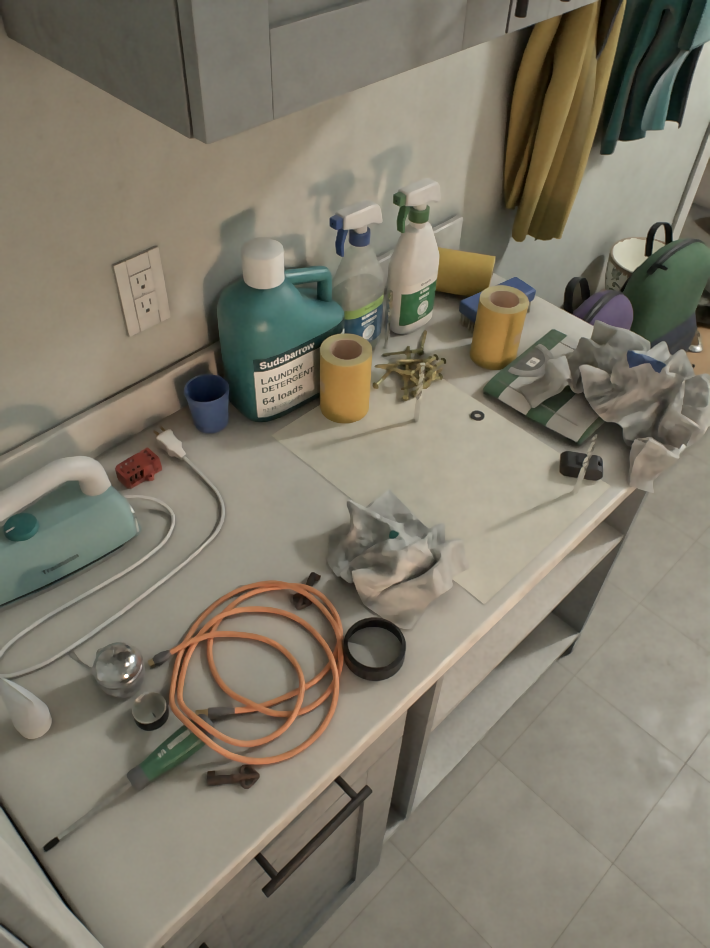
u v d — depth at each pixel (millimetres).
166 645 940
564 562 1546
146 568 1016
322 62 653
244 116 626
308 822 981
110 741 858
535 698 1873
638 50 1545
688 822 1686
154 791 823
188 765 842
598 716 1846
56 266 946
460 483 1133
